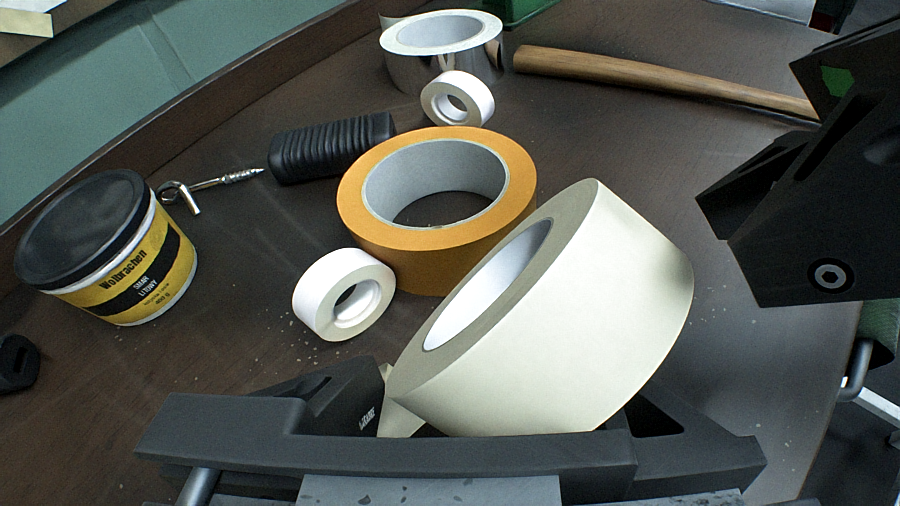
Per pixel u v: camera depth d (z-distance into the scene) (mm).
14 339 245
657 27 440
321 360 242
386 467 65
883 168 52
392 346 243
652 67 347
